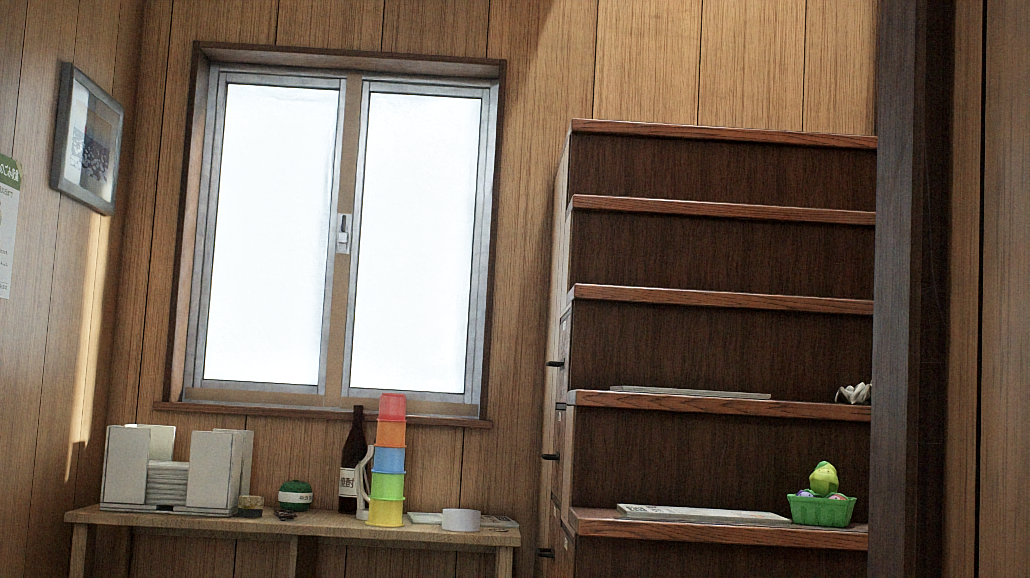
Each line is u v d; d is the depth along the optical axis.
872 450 0.476
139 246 3.525
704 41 3.630
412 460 3.479
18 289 2.767
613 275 2.679
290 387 3.645
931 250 0.443
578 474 2.257
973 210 0.421
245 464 3.265
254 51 3.591
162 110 3.569
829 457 2.271
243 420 3.480
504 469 3.482
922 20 0.453
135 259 3.521
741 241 2.694
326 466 3.471
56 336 3.029
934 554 0.431
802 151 2.912
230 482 3.098
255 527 3.016
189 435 3.472
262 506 3.150
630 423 2.269
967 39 0.435
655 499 2.255
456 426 3.465
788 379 2.474
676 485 2.259
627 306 2.482
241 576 3.433
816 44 3.637
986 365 0.402
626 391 2.256
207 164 3.699
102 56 3.253
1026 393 0.372
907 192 0.453
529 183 3.572
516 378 3.510
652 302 2.464
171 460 3.342
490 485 3.476
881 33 0.495
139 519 3.011
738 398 2.259
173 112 3.569
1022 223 0.381
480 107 3.764
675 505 2.255
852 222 2.681
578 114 3.597
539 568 3.141
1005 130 0.398
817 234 2.700
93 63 3.185
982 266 0.413
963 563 0.412
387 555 3.449
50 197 2.933
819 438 2.274
